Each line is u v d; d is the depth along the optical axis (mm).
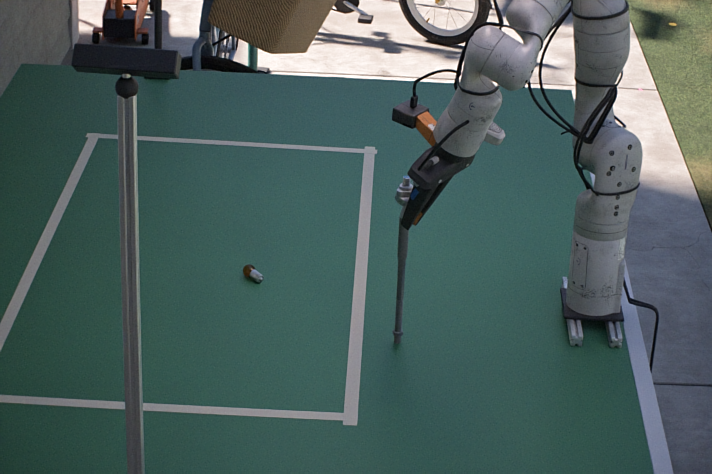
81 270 2977
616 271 2816
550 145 3577
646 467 2473
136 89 1929
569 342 2809
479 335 2820
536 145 3574
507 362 2742
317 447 2494
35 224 3138
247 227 3160
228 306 2879
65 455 2445
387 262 3051
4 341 2738
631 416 2603
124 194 1984
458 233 3171
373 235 3150
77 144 3488
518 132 3636
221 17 4420
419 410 2599
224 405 2590
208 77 3866
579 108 2733
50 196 3252
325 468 2445
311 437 2518
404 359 2739
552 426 2570
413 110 2588
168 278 2963
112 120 3612
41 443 2470
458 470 2452
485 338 2812
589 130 2744
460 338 2809
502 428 2560
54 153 3441
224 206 3240
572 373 2717
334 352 2751
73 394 2599
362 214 3230
